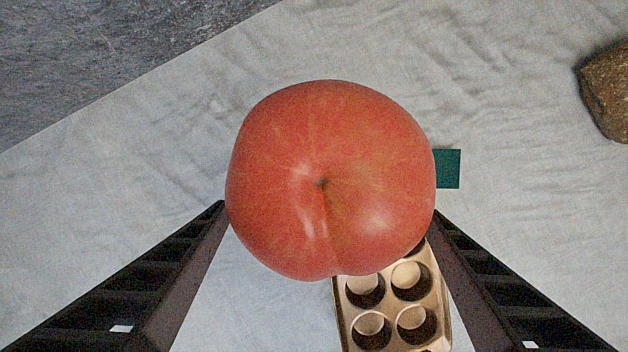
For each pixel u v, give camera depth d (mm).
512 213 411
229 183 73
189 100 406
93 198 413
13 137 391
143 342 50
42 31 264
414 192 64
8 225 416
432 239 86
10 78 296
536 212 411
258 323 421
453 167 385
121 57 349
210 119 407
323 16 400
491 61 401
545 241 413
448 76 402
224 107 406
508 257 414
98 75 359
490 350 55
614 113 362
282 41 401
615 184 408
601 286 415
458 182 386
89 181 412
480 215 411
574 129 405
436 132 406
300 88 73
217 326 421
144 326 50
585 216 411
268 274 417
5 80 295
